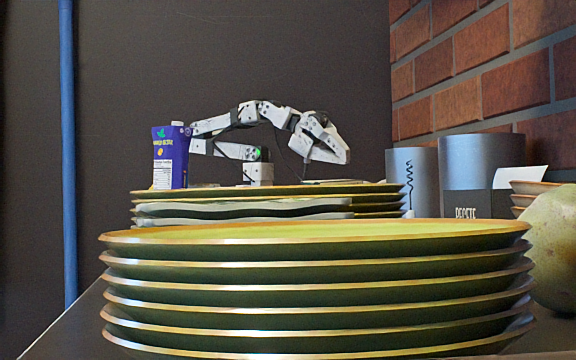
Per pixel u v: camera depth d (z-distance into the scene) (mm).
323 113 1443
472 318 275
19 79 1586
